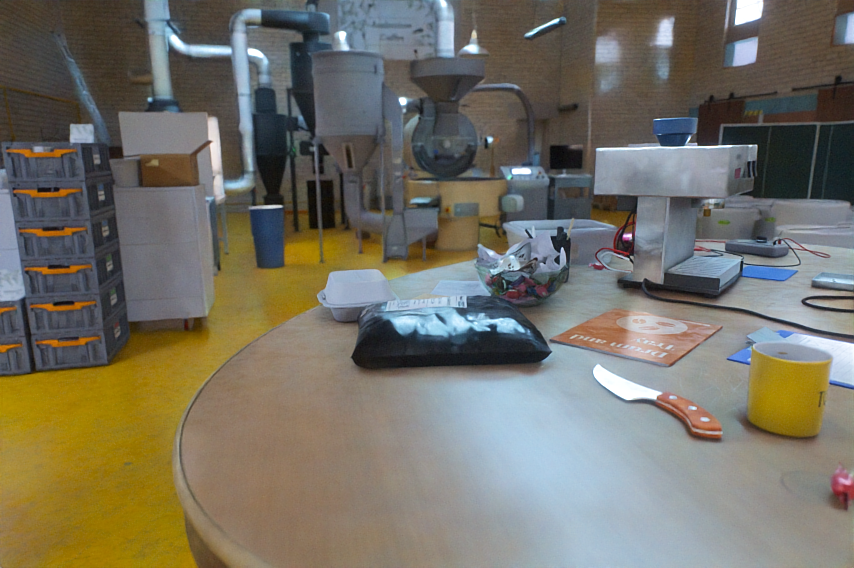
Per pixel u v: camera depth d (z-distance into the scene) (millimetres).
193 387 3559
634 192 1413
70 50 12424
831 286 1457
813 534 551
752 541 541
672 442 717
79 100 12637
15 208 3638
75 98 12615
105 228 4040
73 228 3725
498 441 723
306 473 657
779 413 726
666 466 664
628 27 13033
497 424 767
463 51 7521
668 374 929
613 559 517
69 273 3783
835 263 1765
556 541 540
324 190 10503
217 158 7950
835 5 10092
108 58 12584
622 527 559
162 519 2295
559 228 1565
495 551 528
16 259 4302
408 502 601
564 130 14522
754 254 1914
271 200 11129
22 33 10396
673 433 740
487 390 874
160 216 4430
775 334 1070
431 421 777
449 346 963
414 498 608
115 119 12839
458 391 872
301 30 9947
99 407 3308
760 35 11623
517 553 525
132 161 4406
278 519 577
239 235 9959
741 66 12123
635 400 835
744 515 578
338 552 529
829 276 1557
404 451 701
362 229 9213
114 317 4134
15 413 3257
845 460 677
